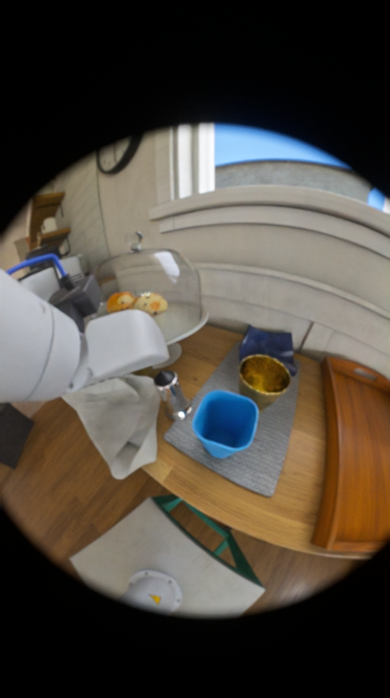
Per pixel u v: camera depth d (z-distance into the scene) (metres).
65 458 0.770
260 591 0.090
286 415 0.244
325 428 0.221
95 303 0.125
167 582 0.109
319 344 0.343
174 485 0.168
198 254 0.364
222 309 0.456
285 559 0.377
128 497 0.674
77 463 0.768
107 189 0.259
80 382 0.104
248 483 0.166
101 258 0.550
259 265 0.310
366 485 0.122
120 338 0.107
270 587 0.249
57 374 0.065
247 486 0.163
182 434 0.223
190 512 0.646
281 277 0.284
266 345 0.382
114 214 0.348
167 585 0.102
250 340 0.352
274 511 0.137
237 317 0.447
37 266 0.393
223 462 0.191
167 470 0.184
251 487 0.162
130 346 0.108
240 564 0.203
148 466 0.186
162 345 0.148
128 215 0.338
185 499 0.155
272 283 0.316
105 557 0.128
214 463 0.190
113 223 0.383
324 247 0.200
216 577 0.128
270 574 0.320
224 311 0.457
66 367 0.072
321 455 0.186
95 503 0.594
